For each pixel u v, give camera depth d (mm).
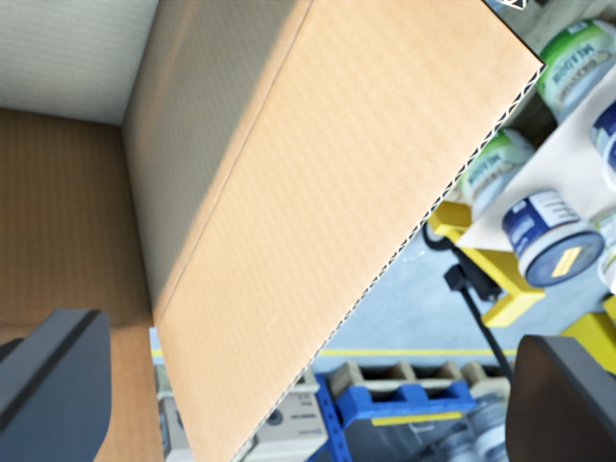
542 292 2069
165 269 441
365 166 255
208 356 377
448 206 2160
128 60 541
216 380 368
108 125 584
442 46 219
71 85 543
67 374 80
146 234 488
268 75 319
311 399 2942
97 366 92
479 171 1847
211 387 374
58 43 510
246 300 338
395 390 3268
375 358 3255
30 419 69
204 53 403
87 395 89
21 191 487
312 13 285
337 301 270
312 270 286
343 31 266
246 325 338
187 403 404
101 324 93
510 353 3756
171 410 2564
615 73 1484
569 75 1605
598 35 1607
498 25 199
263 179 322
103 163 547
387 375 3433
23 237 458
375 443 3373
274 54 315
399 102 237
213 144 377
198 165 397
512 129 1908
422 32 227
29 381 72
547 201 1729
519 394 96
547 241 1652
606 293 3489
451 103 215
